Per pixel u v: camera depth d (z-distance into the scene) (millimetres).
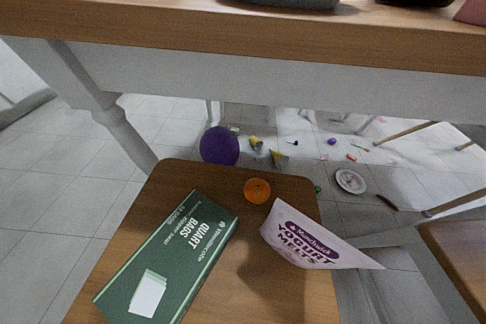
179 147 1013
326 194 852
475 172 1006
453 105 226
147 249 224
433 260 311
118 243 270
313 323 221
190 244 230
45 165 878
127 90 253
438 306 581
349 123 1270
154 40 139
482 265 277
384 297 589
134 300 190
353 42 128
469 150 1136
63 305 533
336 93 227
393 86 212
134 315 182
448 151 1118
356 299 582
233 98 248
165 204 317
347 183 902
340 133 1184
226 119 1222
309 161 994
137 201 318
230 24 125
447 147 1145
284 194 345
